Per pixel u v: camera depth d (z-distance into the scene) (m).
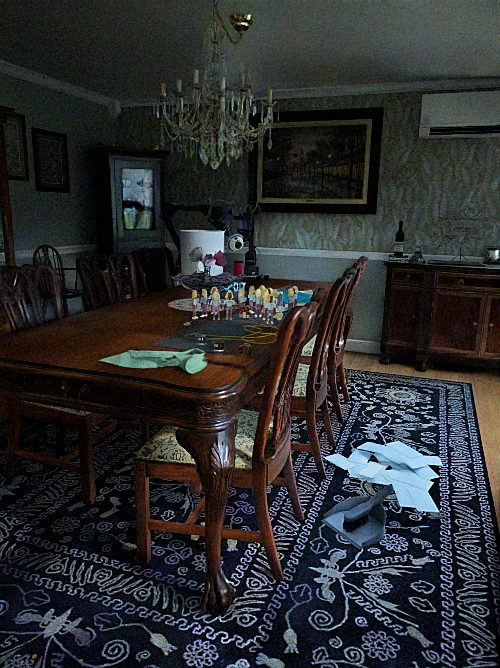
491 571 1.901
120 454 2.747
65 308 4.181
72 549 1.983
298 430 3.081
